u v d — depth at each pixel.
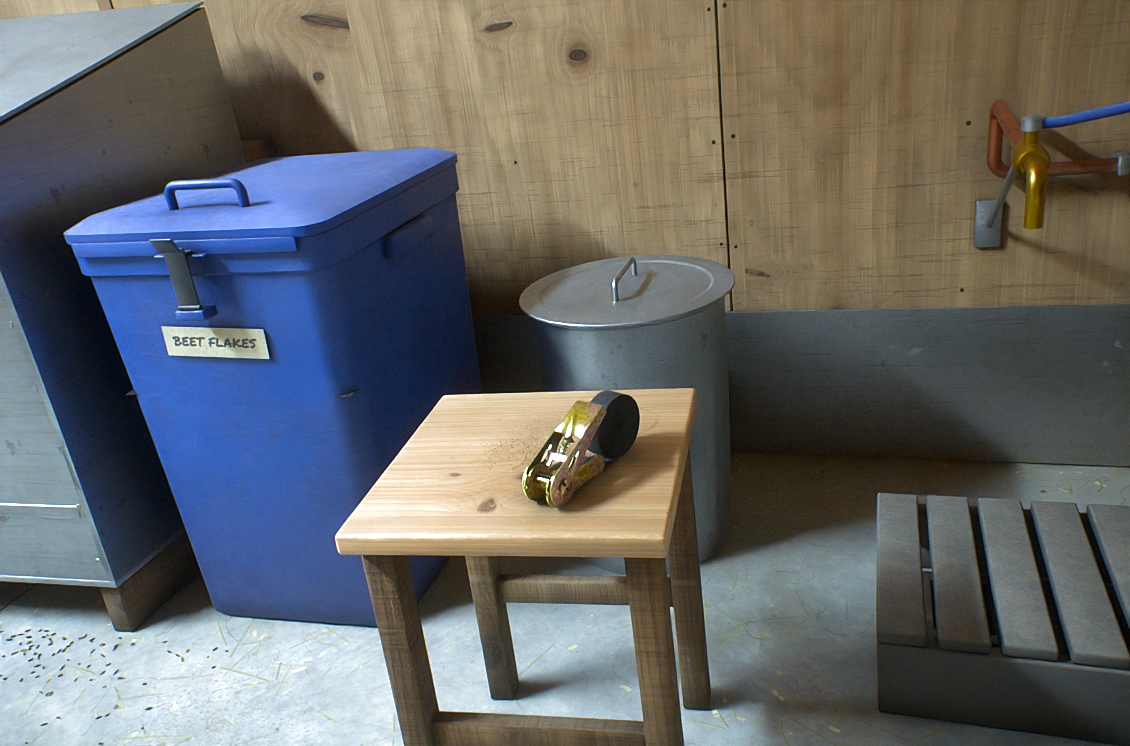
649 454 1.042
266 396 1.429
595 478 1.007
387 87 1.877
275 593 1.602
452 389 1.716
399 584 1.006
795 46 1.640
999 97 1.587
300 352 1.377
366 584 1.536
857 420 1.872
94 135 1.563
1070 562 1.330
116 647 1.628
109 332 1.587
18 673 1.602
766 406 1.914
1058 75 1.554
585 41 1.735
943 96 1.608
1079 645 1.183
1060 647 1.364
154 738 1.413
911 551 1.388
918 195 1.680
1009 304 1.710
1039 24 1.534
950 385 1.794
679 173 1.780
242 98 1.976
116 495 1.604
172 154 1.724
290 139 1.982
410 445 1.136
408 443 1.141
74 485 1.540
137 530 1.648
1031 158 1.157
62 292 1.502
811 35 1.627
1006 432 1.800
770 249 1.789
